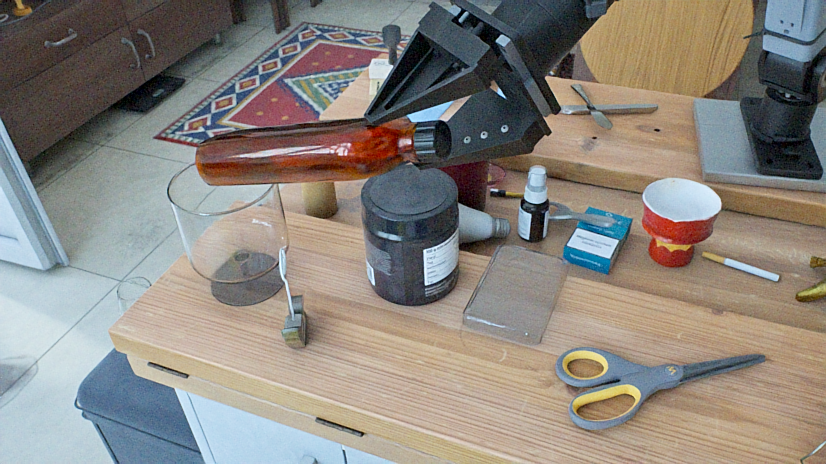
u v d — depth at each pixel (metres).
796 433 0.584
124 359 1.193
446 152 0.512
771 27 0.788
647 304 0.708
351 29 3.394
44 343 1.840
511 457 0.577
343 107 1.058
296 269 0.771
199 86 2.988
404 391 0.634
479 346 0.672
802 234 0.838
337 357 0.668
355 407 0.622
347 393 0.634
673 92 2.229
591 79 2.398
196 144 2.597
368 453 0.659
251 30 3.449
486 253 0.833
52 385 1.727
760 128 0.897
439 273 0.696
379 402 0.625
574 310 0.705
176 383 0.722
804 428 0.587
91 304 1.950
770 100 0.870
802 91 0.823
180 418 1.103
